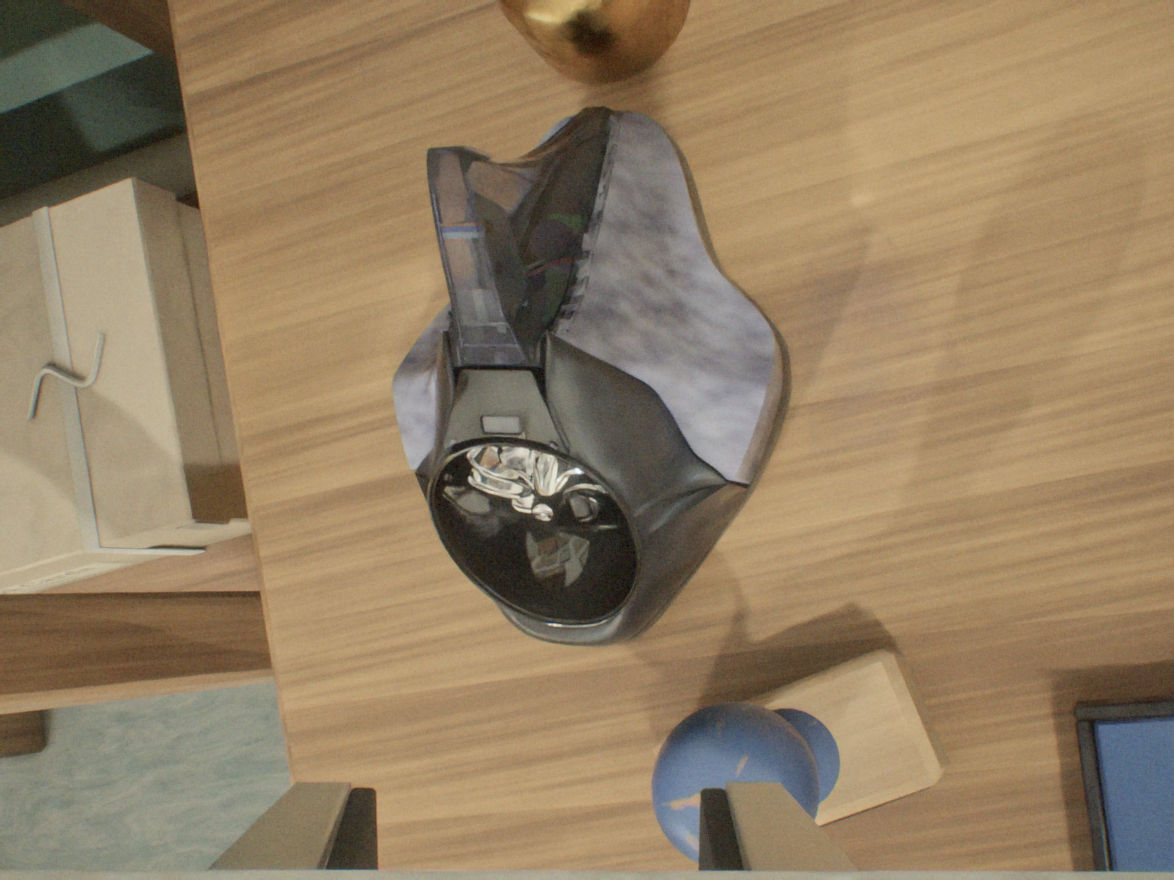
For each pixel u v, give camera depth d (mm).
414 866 371
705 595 350
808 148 351
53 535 910
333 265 395
